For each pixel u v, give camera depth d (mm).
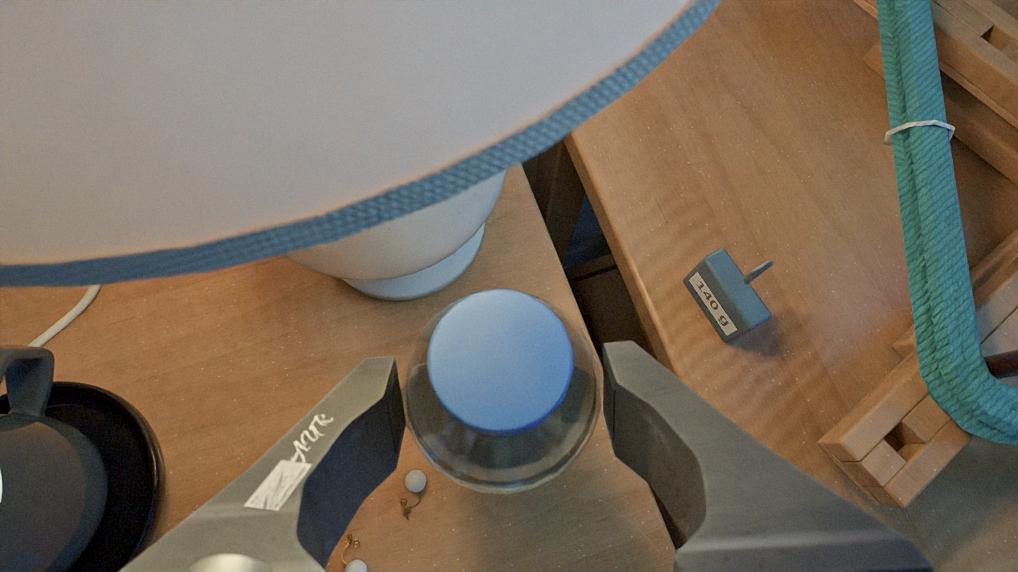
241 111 58
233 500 120
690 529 131
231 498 121
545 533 318
